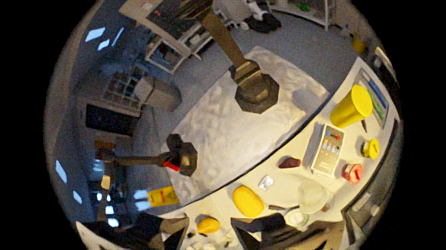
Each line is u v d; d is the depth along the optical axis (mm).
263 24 1111
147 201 2188
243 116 473
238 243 300
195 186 538
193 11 128
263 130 418
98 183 3494
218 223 355
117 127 2823
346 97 139
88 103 1423
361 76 149
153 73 3497
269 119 413
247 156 432
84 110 1390
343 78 640
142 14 784
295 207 249
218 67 1594
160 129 2149
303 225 199
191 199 538
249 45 1372
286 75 398
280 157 316
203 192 506
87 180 2651
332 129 210
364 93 88
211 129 549
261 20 1077
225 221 357
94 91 1602
